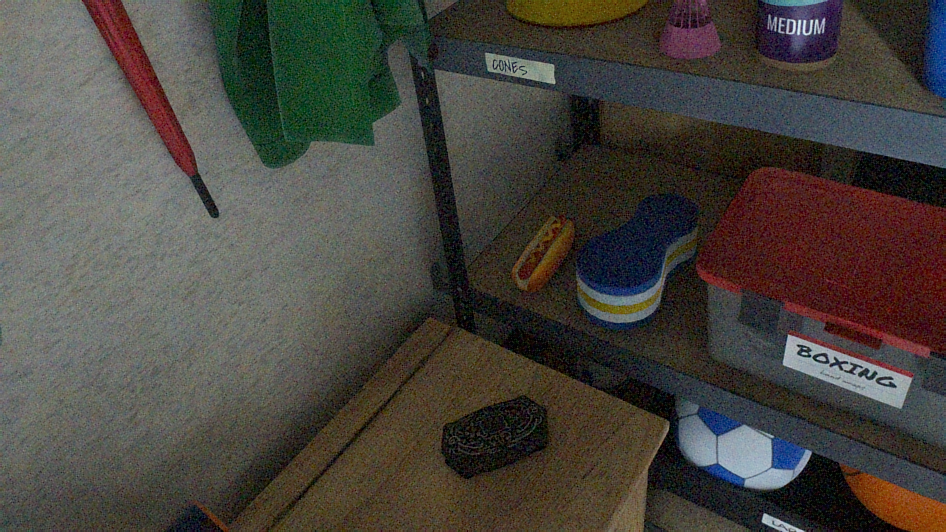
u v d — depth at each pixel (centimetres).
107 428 73.2
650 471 110.8
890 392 70.0
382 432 91.1
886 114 55.4
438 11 100.3
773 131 63.1
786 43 62.1
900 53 61.6
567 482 79.7
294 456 97.8
